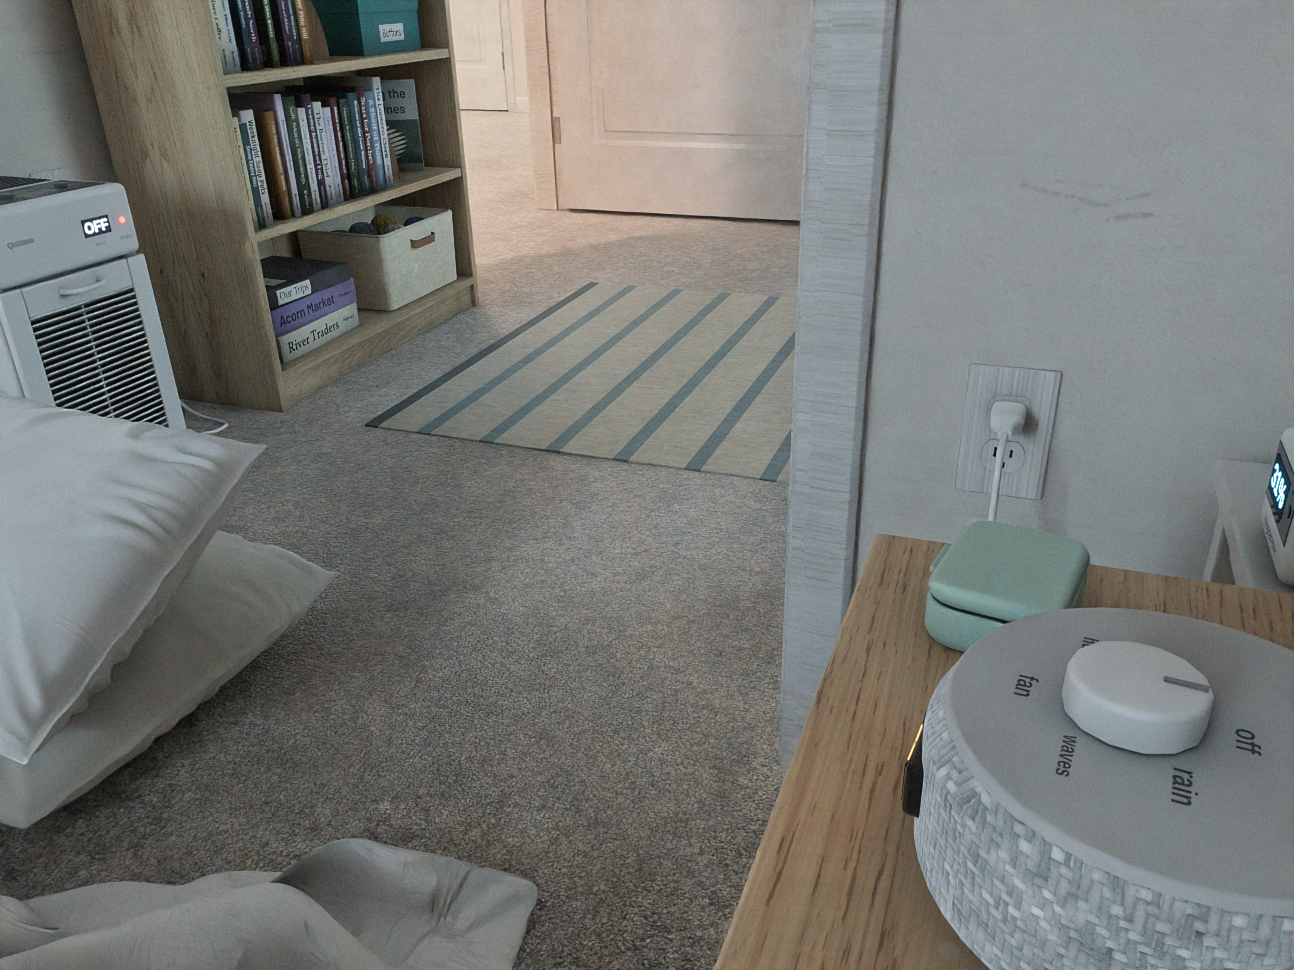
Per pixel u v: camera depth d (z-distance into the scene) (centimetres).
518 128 582.4
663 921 92.3
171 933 81.0
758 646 129.4
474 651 129.8
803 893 27.2
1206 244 76.0
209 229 190.8
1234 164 73.4
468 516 162.6
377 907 93.4
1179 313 78.5
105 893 91.7
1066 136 76.2
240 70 186.1
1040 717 24.9
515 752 112.7
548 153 368.0
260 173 192.6
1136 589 40.1
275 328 203.1
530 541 154.9
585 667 126.2
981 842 23.0
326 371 215.9
